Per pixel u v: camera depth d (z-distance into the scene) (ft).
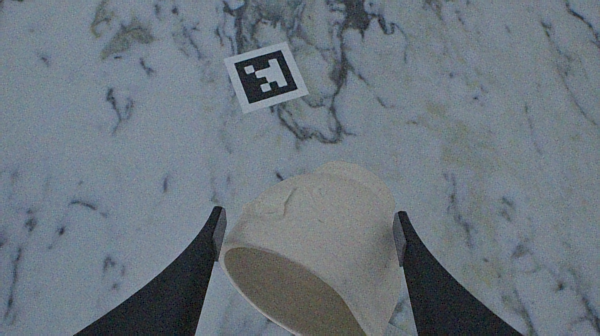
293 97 1.027
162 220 0.903
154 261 0.870
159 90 1.024
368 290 0.516
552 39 1.120
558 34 1.127
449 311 0.402
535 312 0.854
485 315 0.397
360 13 1.133
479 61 1.086
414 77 1.061
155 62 1.055
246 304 0.843
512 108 1.035
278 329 0.828
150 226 0.897
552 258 0.897
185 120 0.995
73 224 0.894
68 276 0.853
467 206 0.936
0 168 0.936
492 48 1.103
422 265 0.458
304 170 0.956
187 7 1.124
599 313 0.857
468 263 0.888
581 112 1.037
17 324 0.816
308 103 1.023
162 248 0.880
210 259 0.494
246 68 1.055
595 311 0.858
